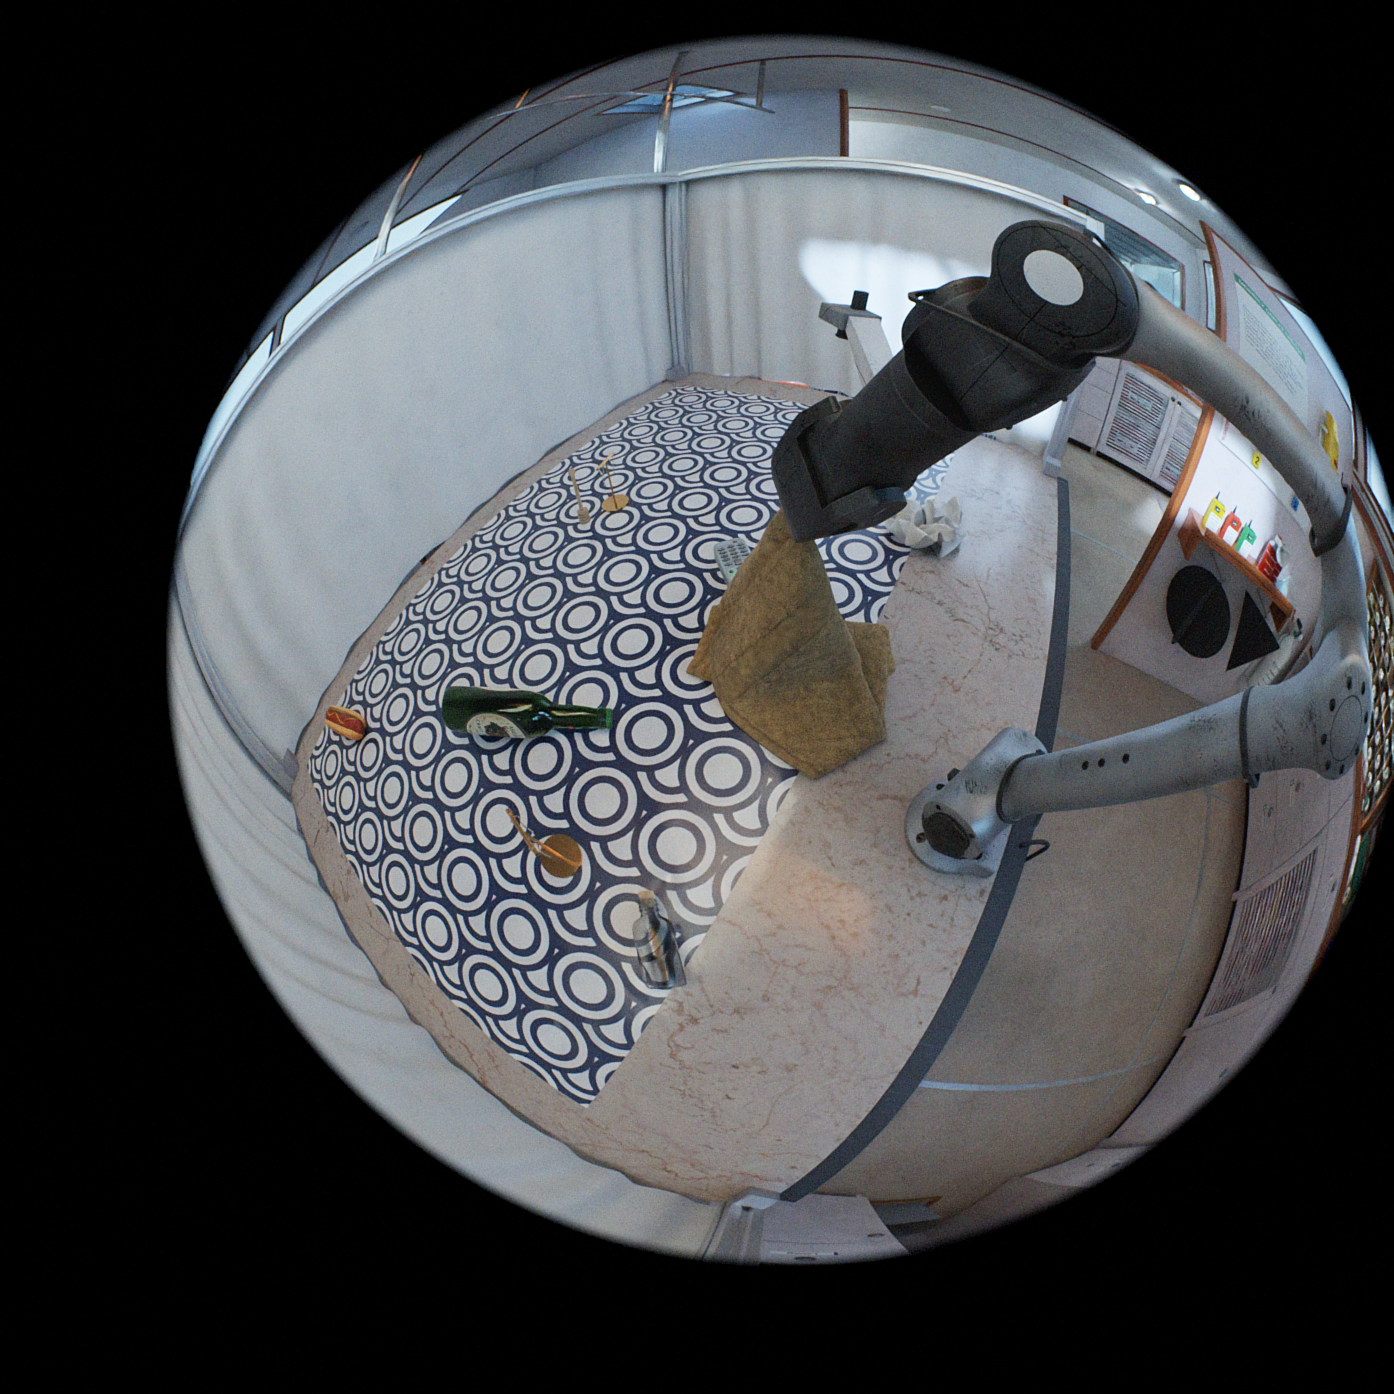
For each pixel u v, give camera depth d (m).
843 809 0.471
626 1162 0.164
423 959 0.303
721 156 1.265
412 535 0.674
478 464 0.754
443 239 0.281
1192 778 0.165
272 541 0.292
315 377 0.224
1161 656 1.342
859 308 0.287
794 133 1.016
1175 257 0.873
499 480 0.840
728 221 0.761
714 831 0.454
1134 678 1.419
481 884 0.389
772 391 1.085
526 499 0.808
